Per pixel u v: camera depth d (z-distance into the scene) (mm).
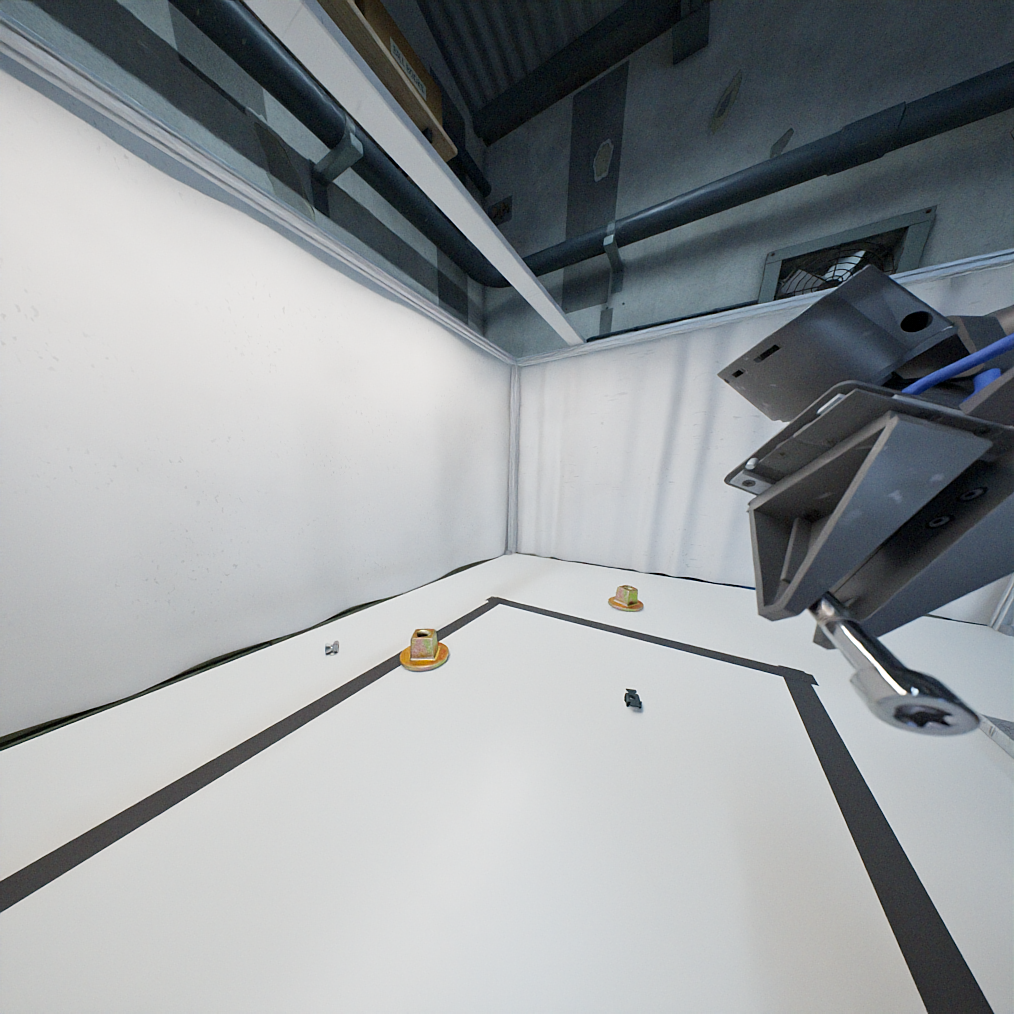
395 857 199
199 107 800
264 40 749
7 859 196
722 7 1140
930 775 258
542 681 373
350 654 426
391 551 619
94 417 297
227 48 741
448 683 368
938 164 988
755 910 176
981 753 279
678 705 335
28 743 281
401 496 617
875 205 1067
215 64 812
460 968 154
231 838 209
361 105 271
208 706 328
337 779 250
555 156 1513
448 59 1409
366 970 153
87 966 154
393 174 1075
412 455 622
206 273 350
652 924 170
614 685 367
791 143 1130
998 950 162
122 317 304
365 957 158
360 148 945
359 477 549
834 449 125
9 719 290
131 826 215
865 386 120
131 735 291
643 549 803
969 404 109
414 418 612
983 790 246
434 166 324
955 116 869
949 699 62
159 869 192
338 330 479
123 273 300
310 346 446
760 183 1076
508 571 813
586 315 1603
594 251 1392
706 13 1099
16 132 245
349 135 920
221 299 363
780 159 1029
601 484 829
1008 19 879
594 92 1382
